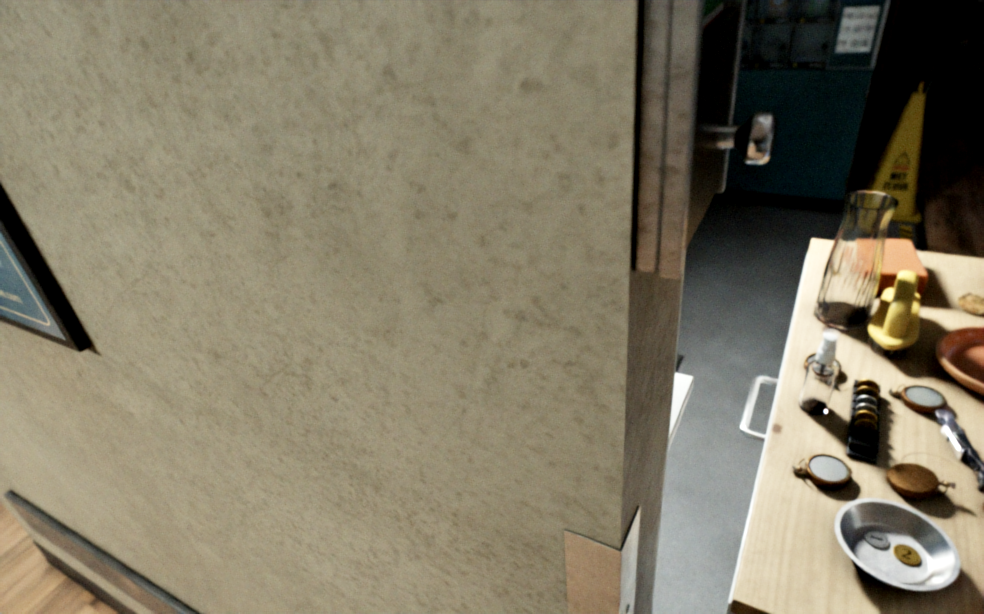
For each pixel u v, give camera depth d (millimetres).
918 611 585
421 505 504
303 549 701
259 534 750
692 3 217
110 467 936
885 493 698
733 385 2165
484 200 304
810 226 3055
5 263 648
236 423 604
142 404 712
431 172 312
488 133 282
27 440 1128
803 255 2834
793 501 703
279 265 422
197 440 684
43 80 447
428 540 531
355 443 504
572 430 362
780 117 2987
